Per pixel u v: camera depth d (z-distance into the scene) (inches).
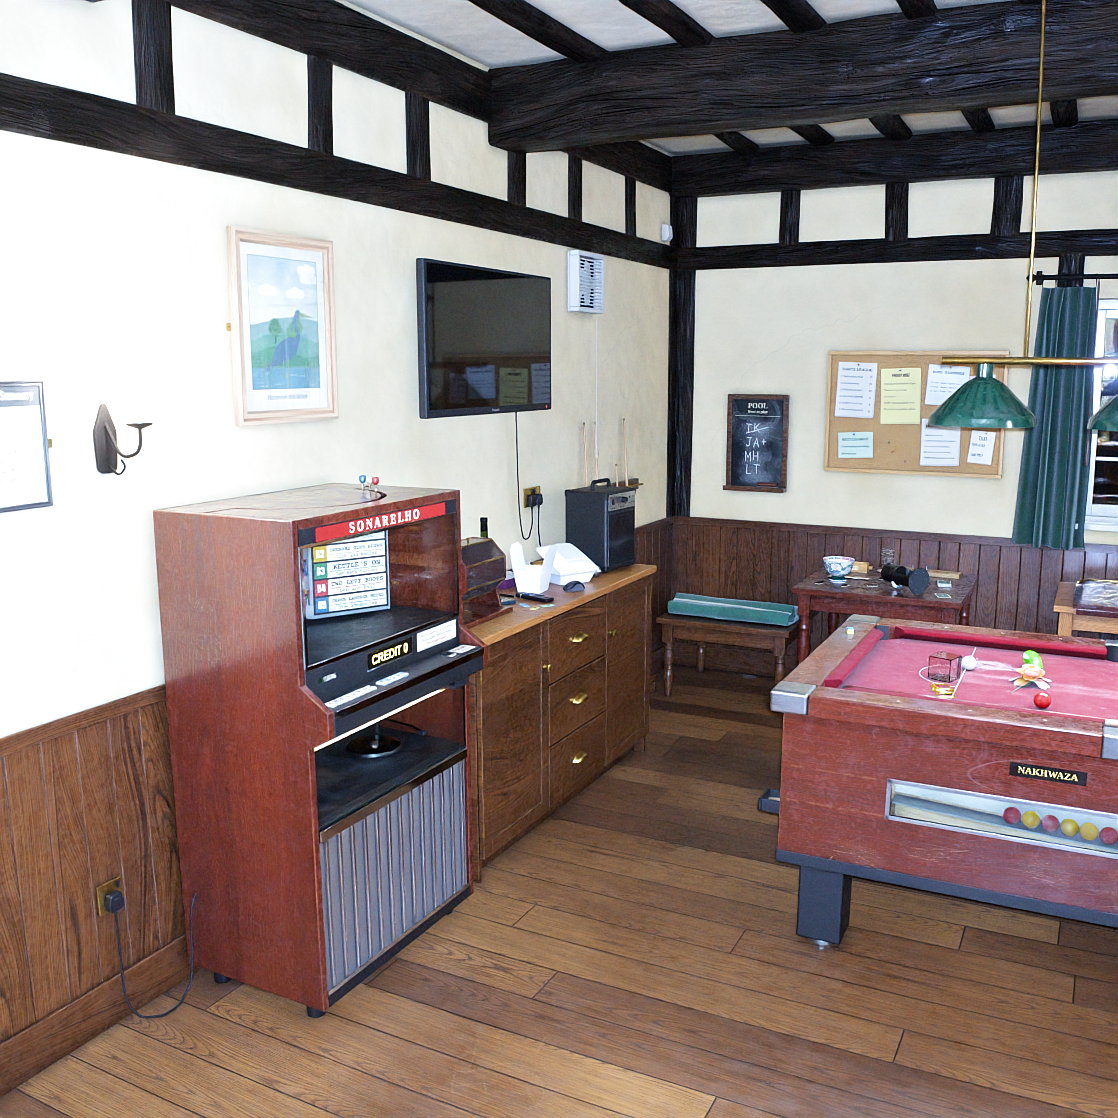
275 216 126.80
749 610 221.98
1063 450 205.51
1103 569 209.98
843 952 128.61
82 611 106.90
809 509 236.10
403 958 127.88
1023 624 218.84
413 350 154.23
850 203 221.40
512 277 168.96
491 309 164.14
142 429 111.87
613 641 179.86
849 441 228.96
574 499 184.85
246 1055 108.93
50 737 104.09
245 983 122.20
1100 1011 115.11
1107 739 108.16
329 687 110.94
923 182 214.02
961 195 211.09
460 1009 117.46
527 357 175.34
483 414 172.80
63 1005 107.93
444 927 135.20
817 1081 104.71
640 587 187.90
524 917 137.73
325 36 130.40
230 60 118.05
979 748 115.65
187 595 112.09
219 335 120.50
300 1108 100.92
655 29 146.90
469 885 138.23
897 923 135.26
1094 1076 104.15
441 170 156.63
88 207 103.38
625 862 153.26
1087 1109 99.32
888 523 228.51
